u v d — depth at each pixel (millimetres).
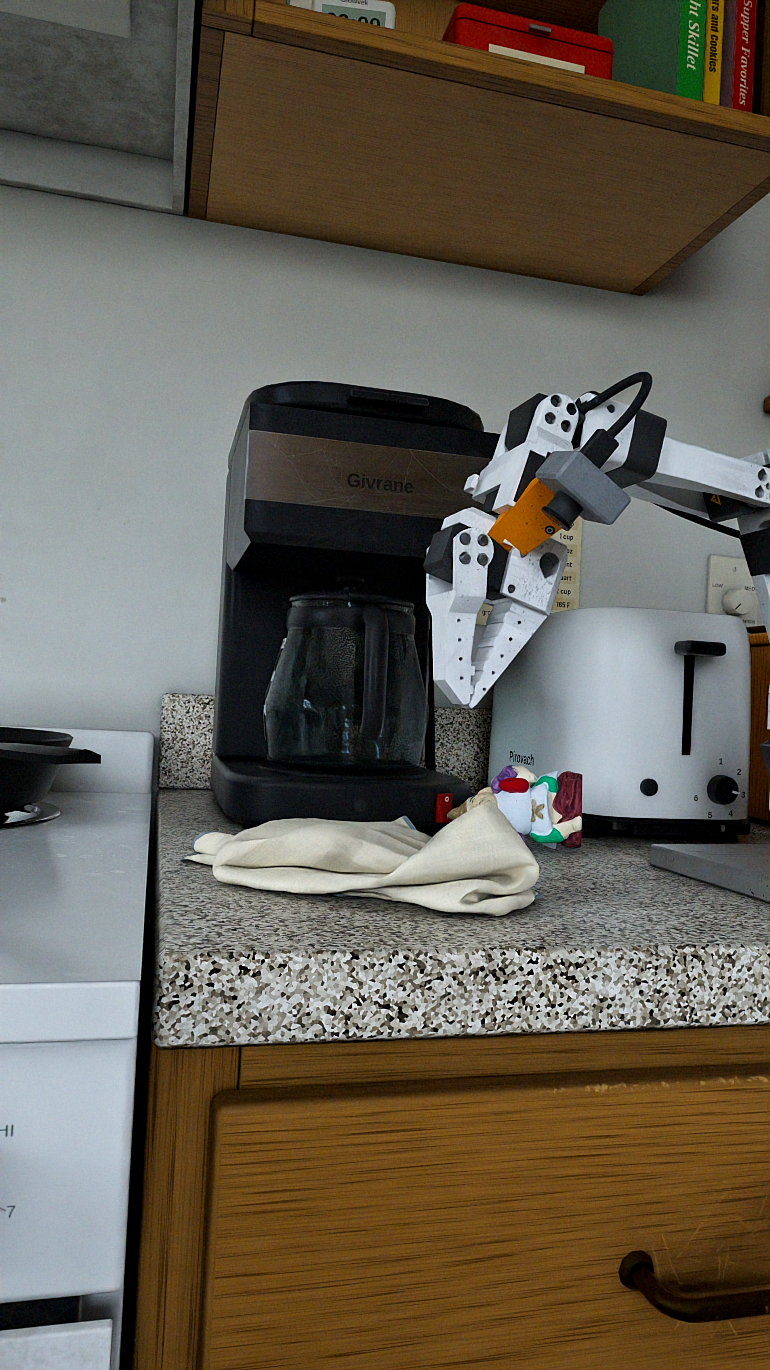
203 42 711
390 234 988
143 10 748
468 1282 397
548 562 501
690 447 506
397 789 685
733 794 737
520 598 483
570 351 1082
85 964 340
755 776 911
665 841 753
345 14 777
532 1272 404
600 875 581
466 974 386
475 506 711
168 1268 386
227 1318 372
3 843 585
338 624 719
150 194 954
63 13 740
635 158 831
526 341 1068
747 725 763
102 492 954
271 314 997
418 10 1031
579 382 1084
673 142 805
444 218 950
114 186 945
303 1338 379
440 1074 415
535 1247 404
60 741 689
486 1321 399
